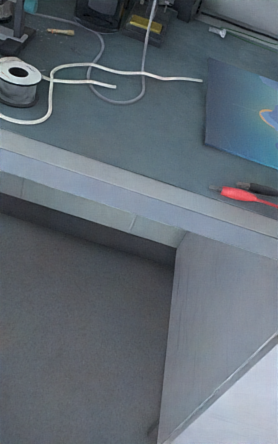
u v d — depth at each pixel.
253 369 0.700
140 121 0.539
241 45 0.861
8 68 0.478
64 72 0.571
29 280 1.397
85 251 1.553
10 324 1.270
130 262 1.578
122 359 1.296
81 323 1.341
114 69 0.620
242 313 0.798
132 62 0.655
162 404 1.113
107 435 1.130
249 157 0.548
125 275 1.528
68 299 1.389
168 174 0.476
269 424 0.826
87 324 1.345
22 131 0.454
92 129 0.495
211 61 0.743
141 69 0.647
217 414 0.831
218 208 0.463
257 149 0.569
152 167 0.477
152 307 1.464
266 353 0.665
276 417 0.802
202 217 0.451
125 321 1.393
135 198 0.447
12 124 0.458
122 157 0.474
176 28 0.820
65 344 1.276
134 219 1.491
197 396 0.888
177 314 1.251
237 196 0.475
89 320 1.357
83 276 1.471
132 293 1.481
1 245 1.463
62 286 1.418
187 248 1.390
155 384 1.270
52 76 0.538
